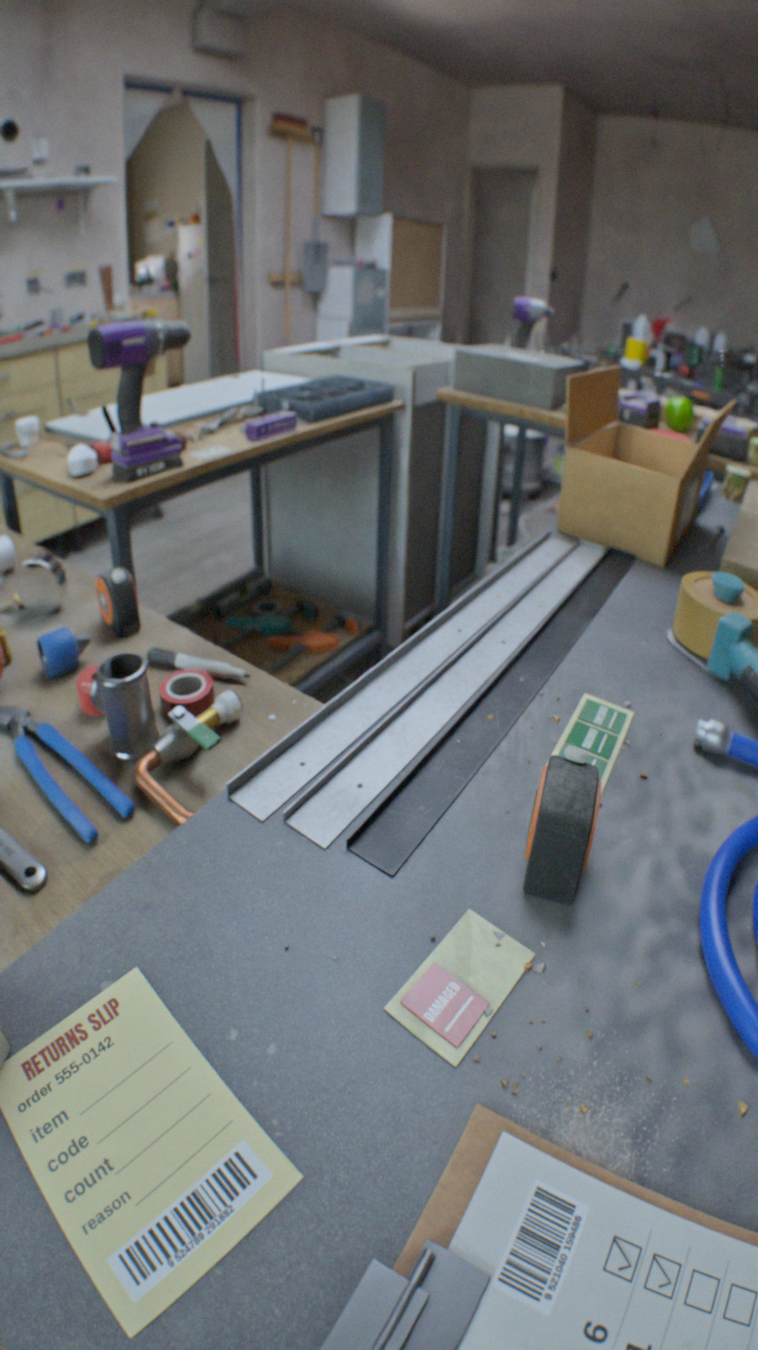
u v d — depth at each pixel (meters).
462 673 0.599
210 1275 0.215
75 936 0.348
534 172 5.773
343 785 0.471
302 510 1.991
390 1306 0.204
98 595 0.788
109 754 0.604
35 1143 0.246
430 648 0.632
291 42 3.238
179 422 1.330
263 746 0.629
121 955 0.343
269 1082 0.292
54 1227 0.217
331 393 1.503
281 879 0.400
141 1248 0.218
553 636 0.663
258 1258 0.223
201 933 0.362
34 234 2.471
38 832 0.513
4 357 2.174
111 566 2.740
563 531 0.909
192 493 3.550
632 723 0.549
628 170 5.241
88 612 0.833
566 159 4.871
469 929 0.373
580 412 0.880
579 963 0.356
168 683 0.672
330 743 0.509
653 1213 0.235
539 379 1.509
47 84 2.204
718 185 4.815
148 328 0.958
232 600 1.878
